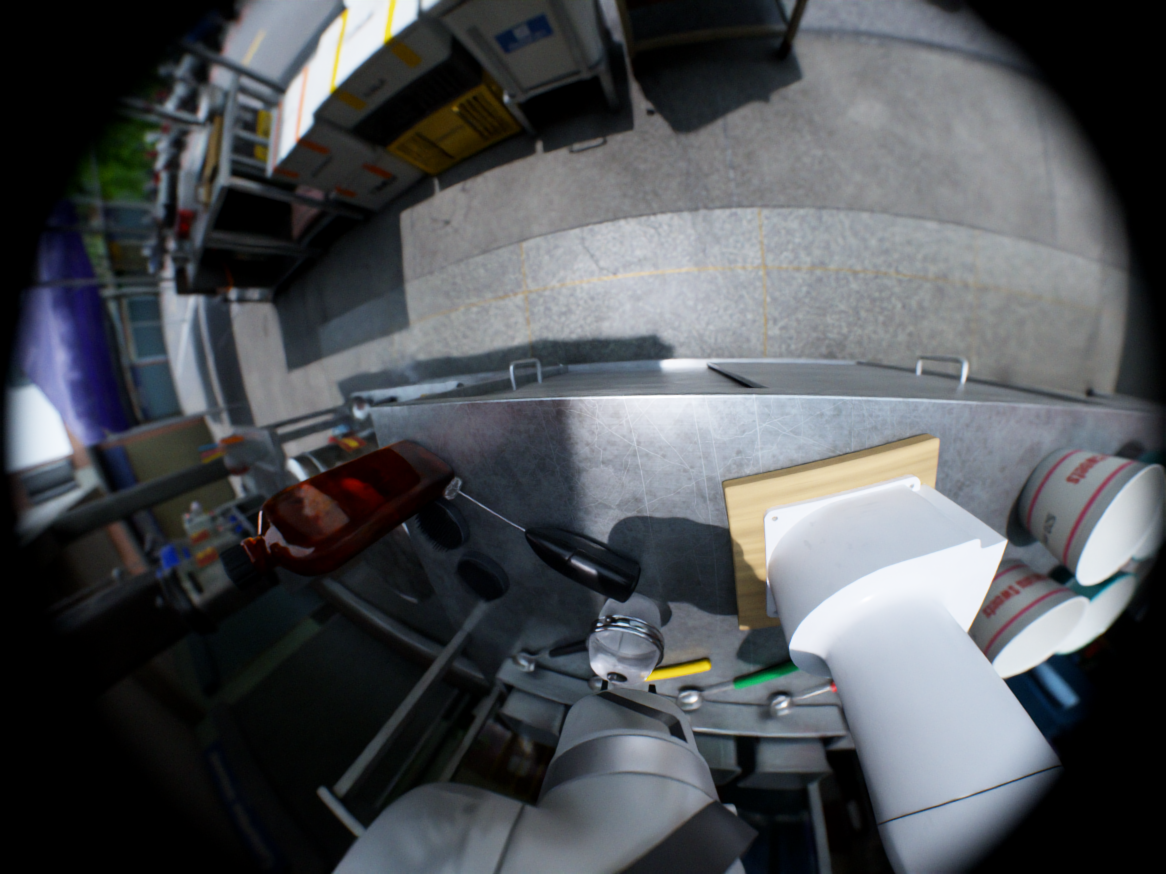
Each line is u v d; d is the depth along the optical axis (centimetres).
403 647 322.9
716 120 63.9
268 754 147.2
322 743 189.9
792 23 32.6
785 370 46.2
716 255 81.2
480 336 117.3
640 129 72.2
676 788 5.5
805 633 12.3
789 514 17.4
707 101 61.8
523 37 39.4
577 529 25.9
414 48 35.6
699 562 23.1
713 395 18.7
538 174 87.6
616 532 24.6
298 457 57.5
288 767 144.2
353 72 35.9
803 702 25.4
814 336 78.9
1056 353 39.2
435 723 254.3
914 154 44.3
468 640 41.6
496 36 37.7
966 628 8.6
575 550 23.3
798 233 69.9
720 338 89.7
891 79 35.6
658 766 6.4
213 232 67.8
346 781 15.8
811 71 45.5
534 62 48.5
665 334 95.1
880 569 9.9
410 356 133.8
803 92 50.1
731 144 65.9
